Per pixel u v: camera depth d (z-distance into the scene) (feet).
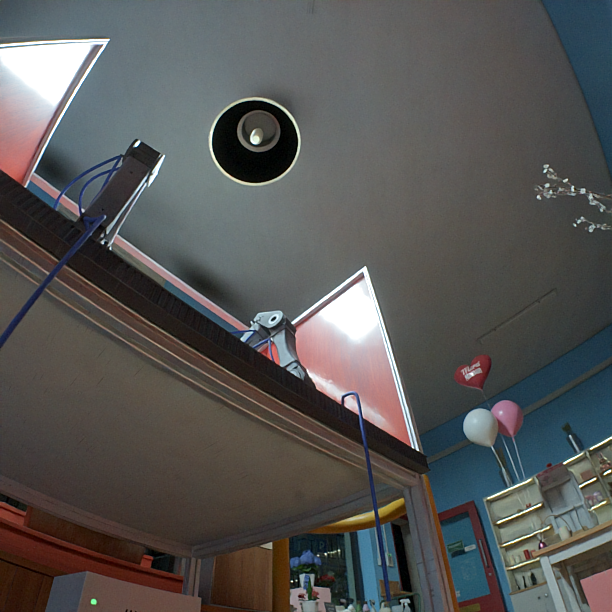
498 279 13.319
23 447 2.713
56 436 2.557
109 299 1.631
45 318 1.768
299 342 5.842
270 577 6.022
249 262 12.573
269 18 7.786
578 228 11.830
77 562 4.107
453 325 14.789
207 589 5.143
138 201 10.903
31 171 4.230
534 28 7.661
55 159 9.722
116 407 2.281
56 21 7.196
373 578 11.626
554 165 10.310
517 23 7.629
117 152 9.824
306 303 13.799
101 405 2.268
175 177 10.494
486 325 14.871
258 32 8.008
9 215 1.298
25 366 2.016
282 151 7.670
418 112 9.447
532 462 14.747
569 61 8.136
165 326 1.729
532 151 10.052
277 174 7.371
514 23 7.638
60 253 1.438
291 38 8.144
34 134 3.622
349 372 4.592
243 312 13.976
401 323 14.604
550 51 8.021
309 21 7.868
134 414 2.331
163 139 9.712
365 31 8.038
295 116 9.519
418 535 2.558
